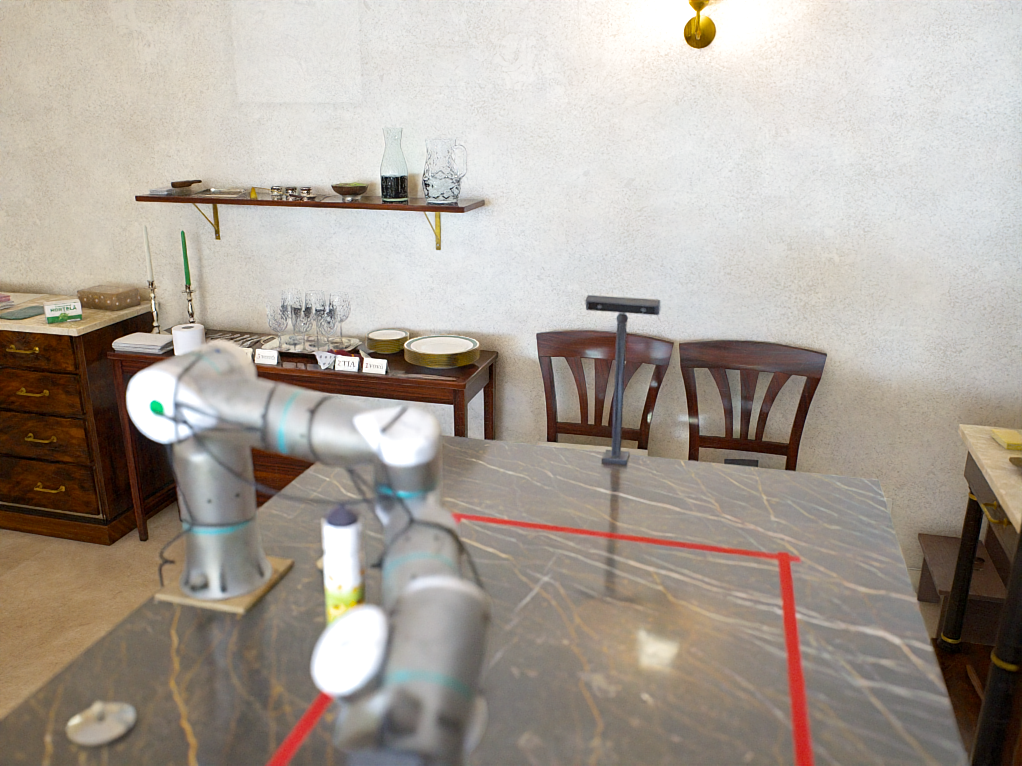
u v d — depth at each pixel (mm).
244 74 3268
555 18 2929
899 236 2859
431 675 869
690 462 2117
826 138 2827
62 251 3715
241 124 3332
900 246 2868
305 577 1594
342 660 942
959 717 2369
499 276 3251
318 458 1322
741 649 1391
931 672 1335
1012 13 2592
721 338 3110
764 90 2831
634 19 2867
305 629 1437
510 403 3395
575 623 1459
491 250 3229
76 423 3364
